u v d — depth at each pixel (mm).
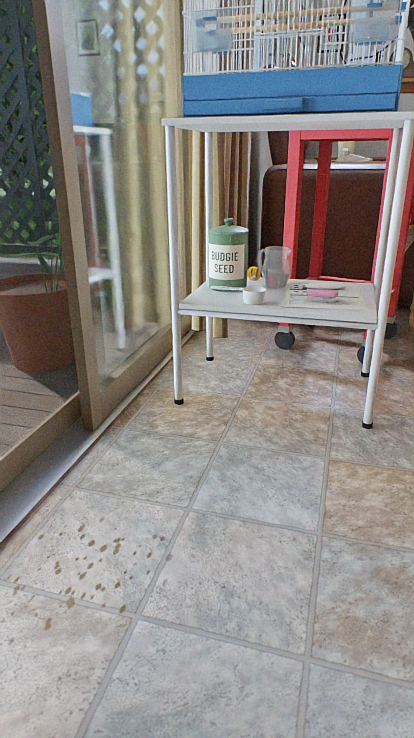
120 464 1112
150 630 721
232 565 835
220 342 1836
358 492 1013
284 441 1196
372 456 1134
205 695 634
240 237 1312
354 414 1318
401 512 955
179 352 1321
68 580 808
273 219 2155
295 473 1075
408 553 857
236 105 1067
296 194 1540
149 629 723
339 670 663
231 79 1054
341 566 831
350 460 1120
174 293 1254
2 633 719
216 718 608
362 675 657
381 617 739
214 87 1069
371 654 684
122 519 943
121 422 1288
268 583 799
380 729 595
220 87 1066
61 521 939
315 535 899
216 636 712
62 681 652
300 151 1496
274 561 842
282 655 684
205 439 1207
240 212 1953
